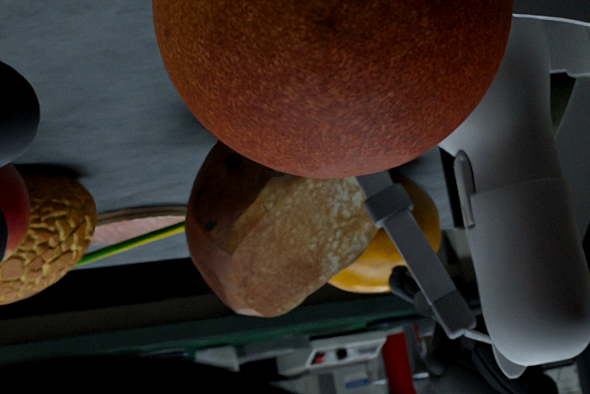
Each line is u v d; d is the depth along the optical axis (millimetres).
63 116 589
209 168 630
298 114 325
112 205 812
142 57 523
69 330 2157
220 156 629
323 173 350
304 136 330
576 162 518
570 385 4986
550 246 464
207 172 630
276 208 616
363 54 316
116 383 75
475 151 474
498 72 466
